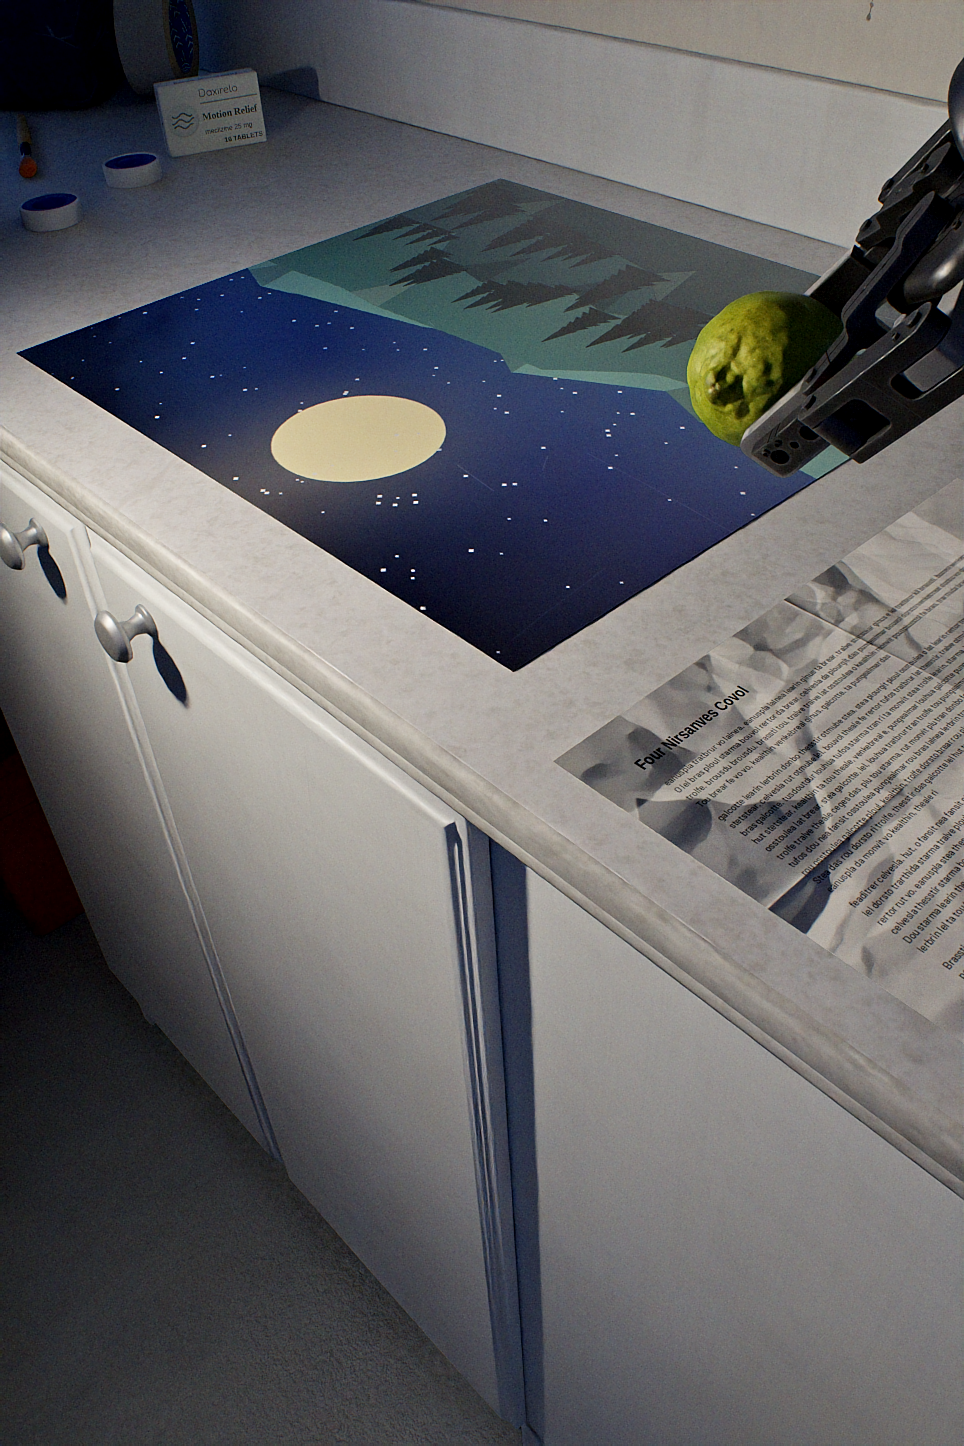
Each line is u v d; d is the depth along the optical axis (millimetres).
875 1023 382
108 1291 1231
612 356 743
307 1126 992
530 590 564
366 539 603
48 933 1588
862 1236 454
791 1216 488
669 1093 517
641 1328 688
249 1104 1136
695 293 809
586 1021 543
